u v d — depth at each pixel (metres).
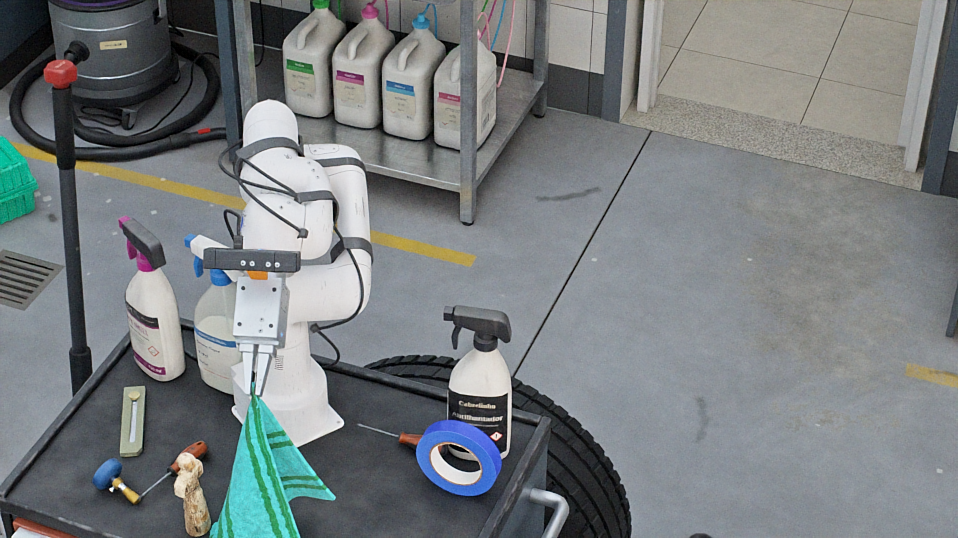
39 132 4.953
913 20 5.535
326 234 2.304
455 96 4.555
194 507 2.380
